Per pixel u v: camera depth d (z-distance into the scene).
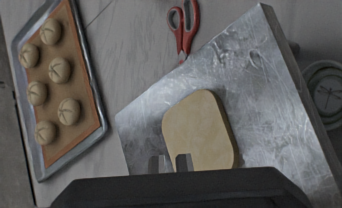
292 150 0.621
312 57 0.745
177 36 0.933
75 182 0.228
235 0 0.855
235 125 0.685
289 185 0.224
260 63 0.662
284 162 0.628
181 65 0.765
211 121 0.700
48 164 1.234
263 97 0.656
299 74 0.645
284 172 0.627
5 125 2.873
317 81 0.727
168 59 0.963
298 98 0.619
